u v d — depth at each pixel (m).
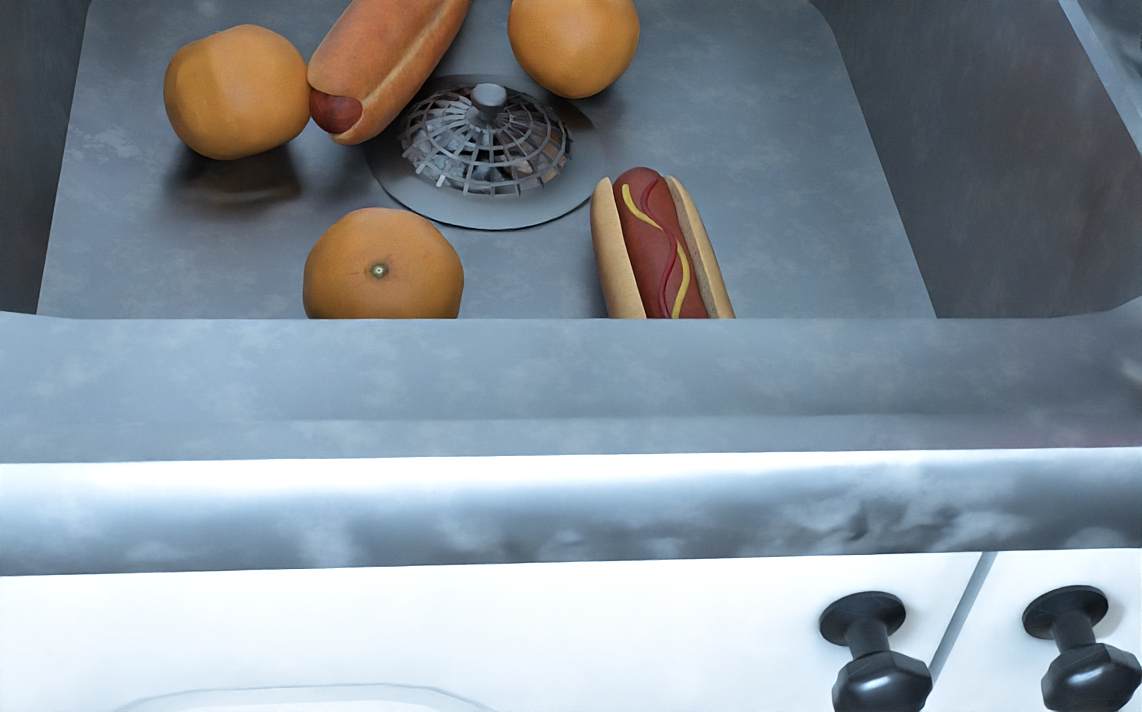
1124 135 0.528
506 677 0.481
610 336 0.423
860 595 0.468
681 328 0.428
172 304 0.619
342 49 0.661
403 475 0.383
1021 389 0.426
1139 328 0.448
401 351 0.410
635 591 0.456
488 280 0.649
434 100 0.703
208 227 0.651
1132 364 0.438
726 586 0.459
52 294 0.608
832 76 0.763
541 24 0.700
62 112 0.669
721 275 0.629
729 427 0.400
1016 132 0.602
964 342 0.436
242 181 0.673
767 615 0.472
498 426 0.391
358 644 0.459
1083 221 0.551
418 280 0.575
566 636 0.468
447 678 0.477
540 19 0.699
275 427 0.383
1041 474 0.411
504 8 0.779
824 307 0.659
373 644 0.460
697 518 0.408
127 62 0.718
